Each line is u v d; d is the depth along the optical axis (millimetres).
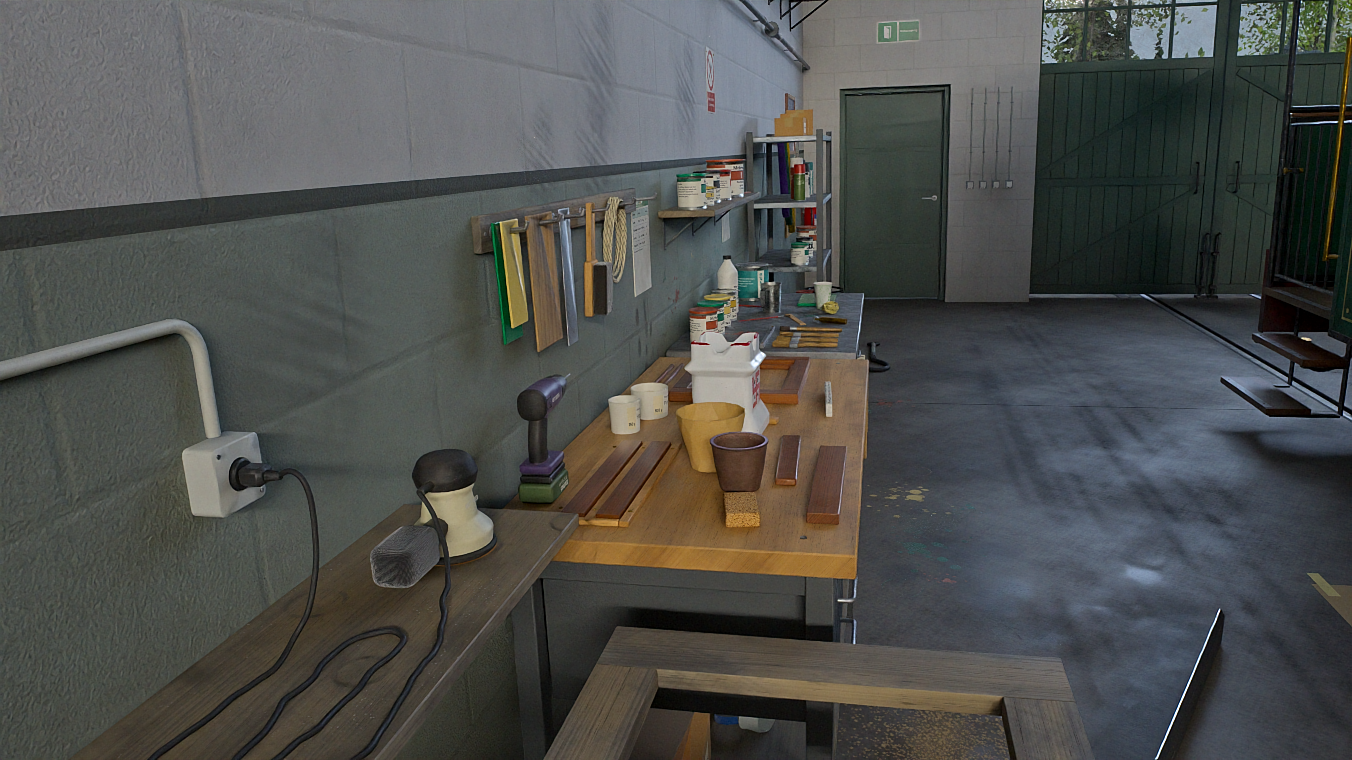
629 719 1288
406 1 1468
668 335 3351
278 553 1173
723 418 2062
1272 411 4488
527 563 1251
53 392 842
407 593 1175
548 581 1804
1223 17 8273
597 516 1737
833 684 1357
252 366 1119
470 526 1271
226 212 1069
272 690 964
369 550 1310
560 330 2055
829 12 8732
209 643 1049
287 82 1175
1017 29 8421
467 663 1038
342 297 1308
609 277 2307
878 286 9461
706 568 1621
